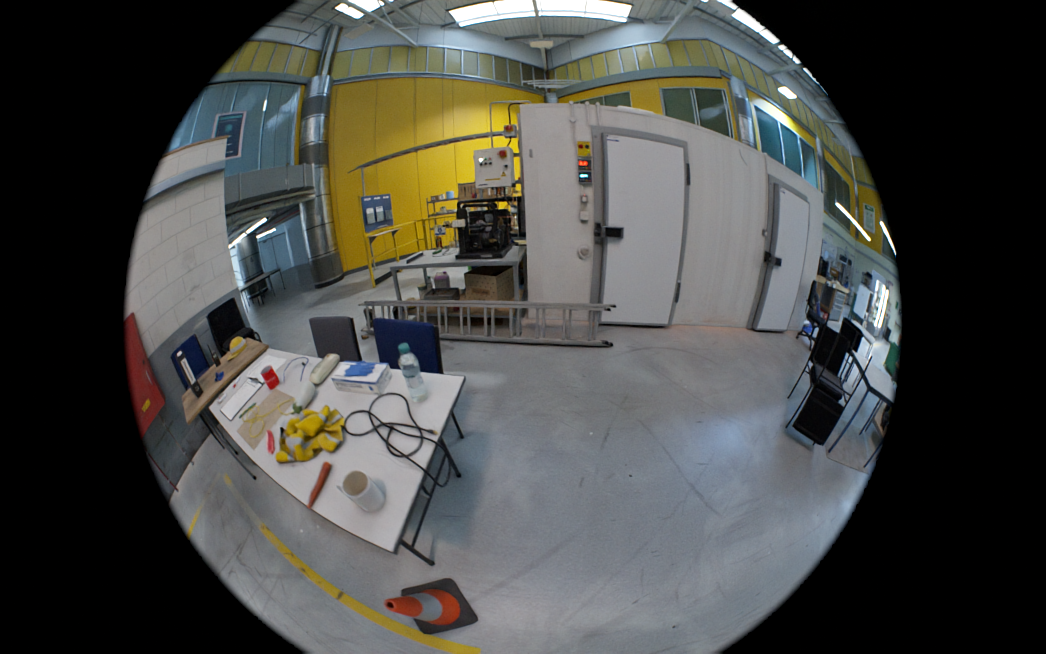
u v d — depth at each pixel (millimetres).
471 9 2833
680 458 1175
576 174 2133
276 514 704
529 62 5824
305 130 3142
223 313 1281
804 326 2088
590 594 585
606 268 2392
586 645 318
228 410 596
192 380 541
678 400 1617
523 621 490
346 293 4399
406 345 741
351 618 323
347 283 5092
